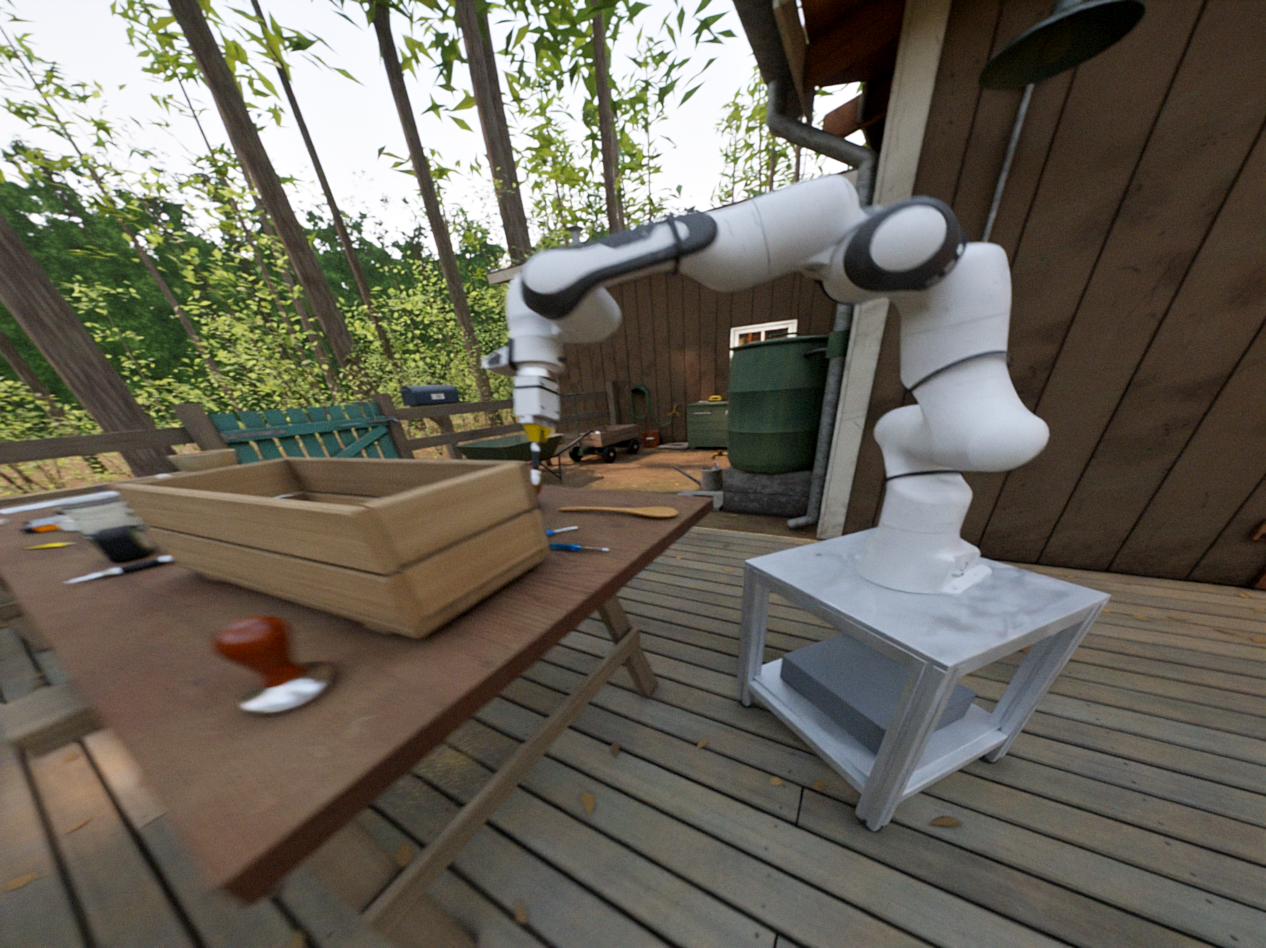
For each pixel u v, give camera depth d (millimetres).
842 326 1665
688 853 741
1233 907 618
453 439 3693
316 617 438
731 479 2494
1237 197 1059
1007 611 611
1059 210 1205
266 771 254
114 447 2025
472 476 394
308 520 328
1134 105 1063
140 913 712
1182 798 772
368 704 305
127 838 842
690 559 1973
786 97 1437
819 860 716
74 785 976
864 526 1936
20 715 361
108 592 544
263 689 305
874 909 646
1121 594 1429
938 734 807
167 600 507
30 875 783
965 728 816
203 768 260
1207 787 788
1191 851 690
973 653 528
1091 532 1543
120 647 408
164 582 564
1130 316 1240
